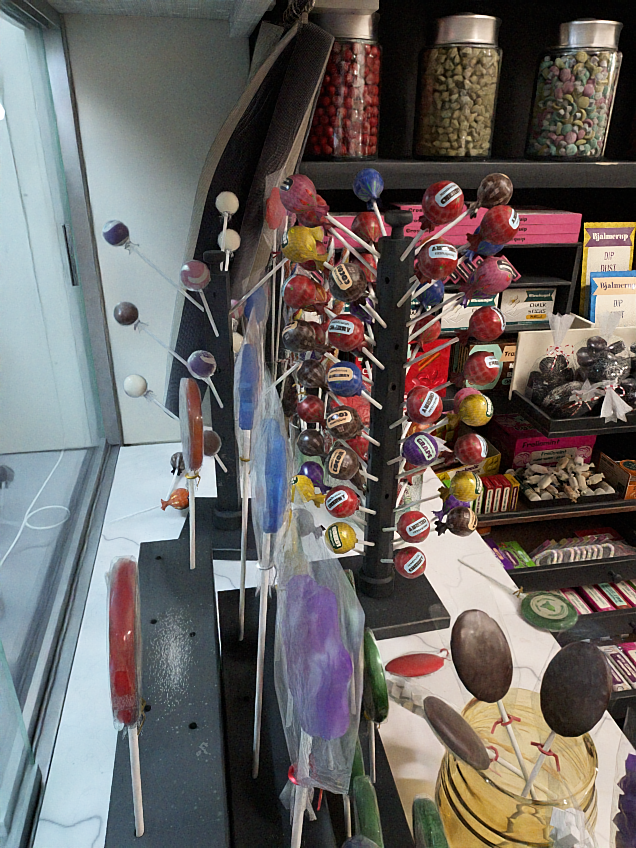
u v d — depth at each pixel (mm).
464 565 812
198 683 408
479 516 1231
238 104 787
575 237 1115
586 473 1330
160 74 923
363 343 547
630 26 1260
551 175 1047
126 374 1107
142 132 951
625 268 1186
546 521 1522
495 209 508
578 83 1018
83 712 601
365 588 725
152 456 1078
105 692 623
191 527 499
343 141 986
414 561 602
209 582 500
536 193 1370
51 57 881
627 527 1423
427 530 589
